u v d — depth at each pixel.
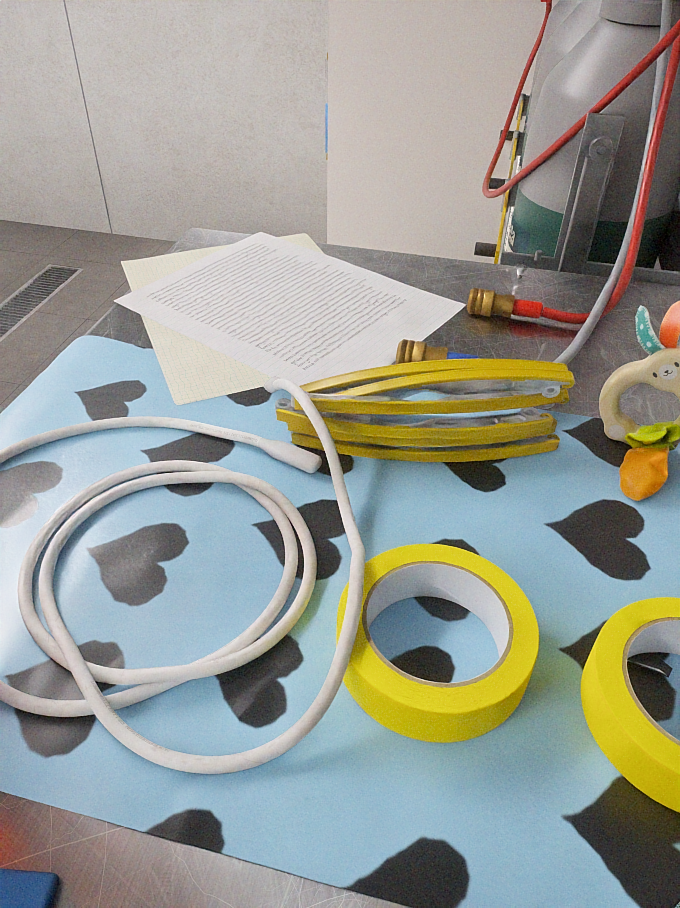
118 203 2.835
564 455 0.526
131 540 0.456
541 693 0.377
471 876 0.310
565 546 0.457
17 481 0.494
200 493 0.490
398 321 0.672
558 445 0.535
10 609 0.414
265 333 0.649
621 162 0.818
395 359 0.621
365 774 0.343
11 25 2.484
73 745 0.352
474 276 0.746
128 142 2.658
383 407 0.492
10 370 2.164
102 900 0.301
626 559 0.450
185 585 0.429
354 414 0.508
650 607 0.383
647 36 0.778
